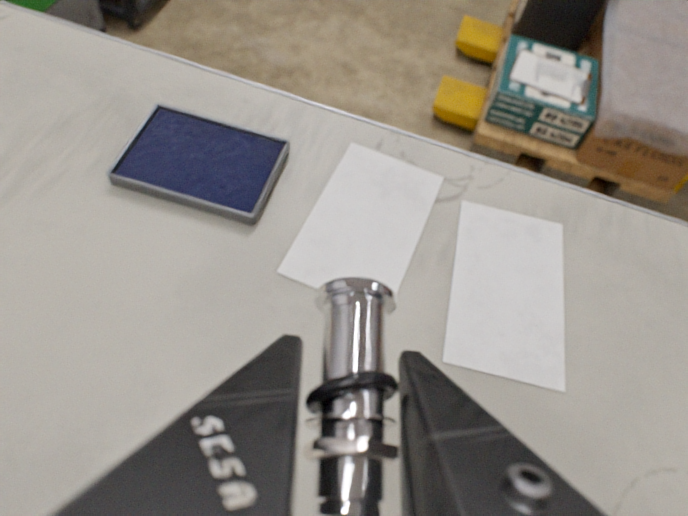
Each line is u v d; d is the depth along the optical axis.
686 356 0.353
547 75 1.536
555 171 1.576
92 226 0.350
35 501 0.262
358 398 0.086
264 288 0.341
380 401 0.088
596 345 0.349
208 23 1.889
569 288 0.370
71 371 0.298
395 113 1.758
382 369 0.092
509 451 0.076
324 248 0.362
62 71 0.423
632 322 0.362
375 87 1.815
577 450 0.309
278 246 0.360
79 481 0.269
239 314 0.329
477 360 0.331
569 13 1.666
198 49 1.808
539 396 0.324
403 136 0.431
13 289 0.320
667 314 0.369
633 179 1.522
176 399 0.297
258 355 0.090
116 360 0.304
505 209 0.402
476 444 0.076
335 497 0.079
